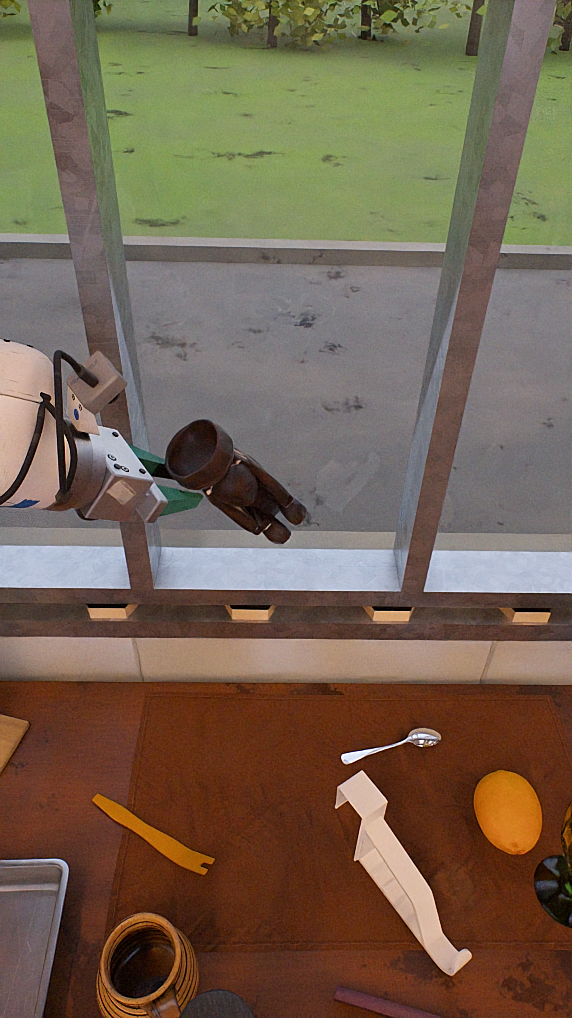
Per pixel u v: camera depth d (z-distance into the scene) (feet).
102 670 3.316
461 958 2.321
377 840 2.493
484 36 1.917
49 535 3.384
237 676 3.358
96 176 1.946
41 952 2.410
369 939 2.473
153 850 2.684
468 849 2.718
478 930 2.504
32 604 3.138
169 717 3.122
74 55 1.737
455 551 3.232
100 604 3.149
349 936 2.478
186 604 3.076
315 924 2.505
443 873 2.648
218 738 3.050
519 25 1.706
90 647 3.202
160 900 2.551
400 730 3.103
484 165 1.912
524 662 3.309
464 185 2.099
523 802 2.630
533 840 2.600
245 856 2.677
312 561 3.158
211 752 2.999
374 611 3.079
